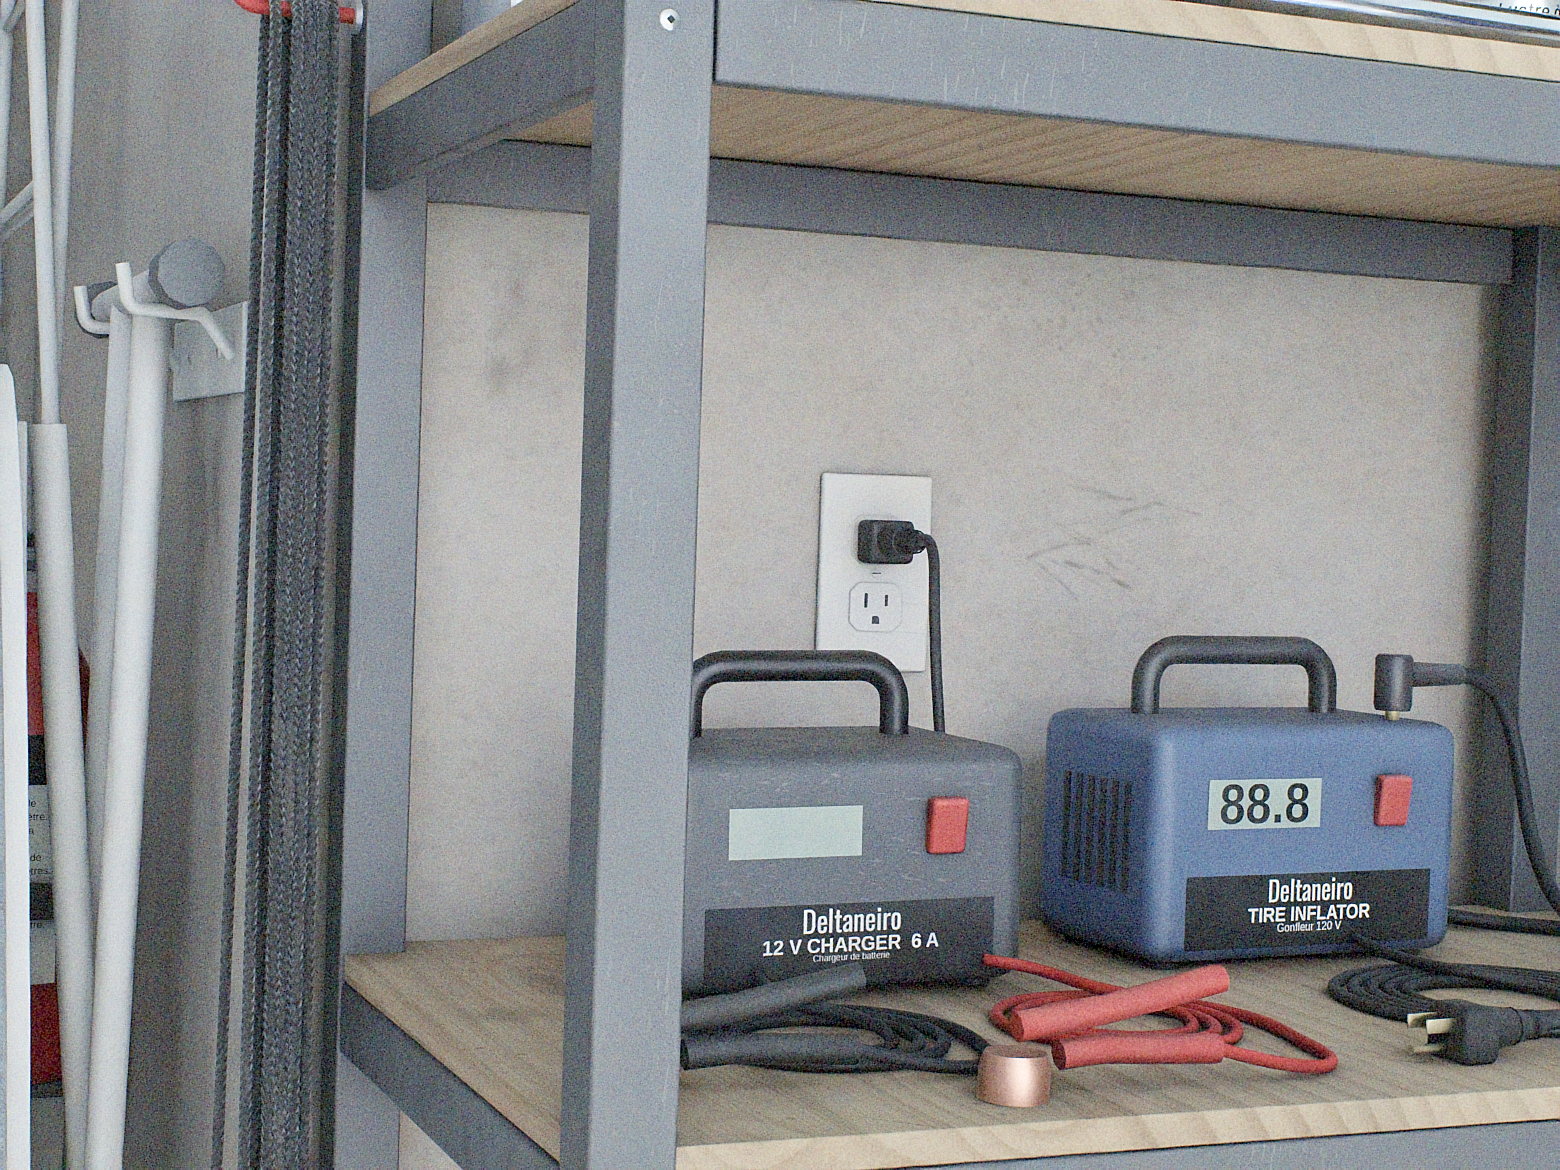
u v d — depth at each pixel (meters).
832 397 1.459
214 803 1.473
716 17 0.922
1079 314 1.518
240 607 1.300
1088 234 1.471
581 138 1.332
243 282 1.421
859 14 0.942
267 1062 1.282
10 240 2.414
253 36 1.409
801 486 1.454
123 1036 1.452
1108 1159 1.002
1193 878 1.325
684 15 0.915
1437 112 1.041
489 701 1.389
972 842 1.242
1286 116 1.013
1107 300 1.525
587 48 0.948
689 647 0.925
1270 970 1.345
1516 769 1.430
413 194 1.298
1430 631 1.623
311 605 1.283
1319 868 1.360
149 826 1.700
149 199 1.759
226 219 1.476
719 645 1.439
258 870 1.317
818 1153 0.956
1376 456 1.602
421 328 1.302
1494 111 1.051
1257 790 1.340
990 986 1.272
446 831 1.383
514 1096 1.015
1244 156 1.315
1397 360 1.605
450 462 1.375
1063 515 1.519
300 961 1.285
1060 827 1.399
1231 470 1.562
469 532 1.381
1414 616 1.618
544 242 1.390
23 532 1.448
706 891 1.189
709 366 1.430
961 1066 1.062
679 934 0.928
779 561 1.451
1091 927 1.369
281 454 1.277
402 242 1.297
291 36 1.302
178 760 1.595
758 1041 1.020
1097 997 1.041
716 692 1.439
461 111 1.114
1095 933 1.367
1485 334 1.630
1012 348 1.502
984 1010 1.210
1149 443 1.539
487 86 1.076
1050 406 1.513
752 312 1.438
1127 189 1.463
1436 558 1.623
